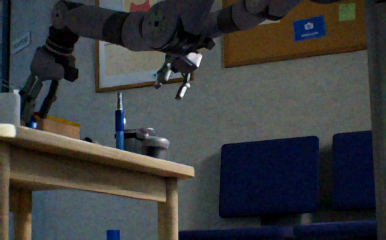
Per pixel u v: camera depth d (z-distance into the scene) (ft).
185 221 14.265
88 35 6.366
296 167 13.270
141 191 7.029
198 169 14.301
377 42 5.541
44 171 5.913
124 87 15.030
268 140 13.607
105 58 15.312
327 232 11.254
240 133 14.086
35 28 16.388
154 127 14.747
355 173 12.839
